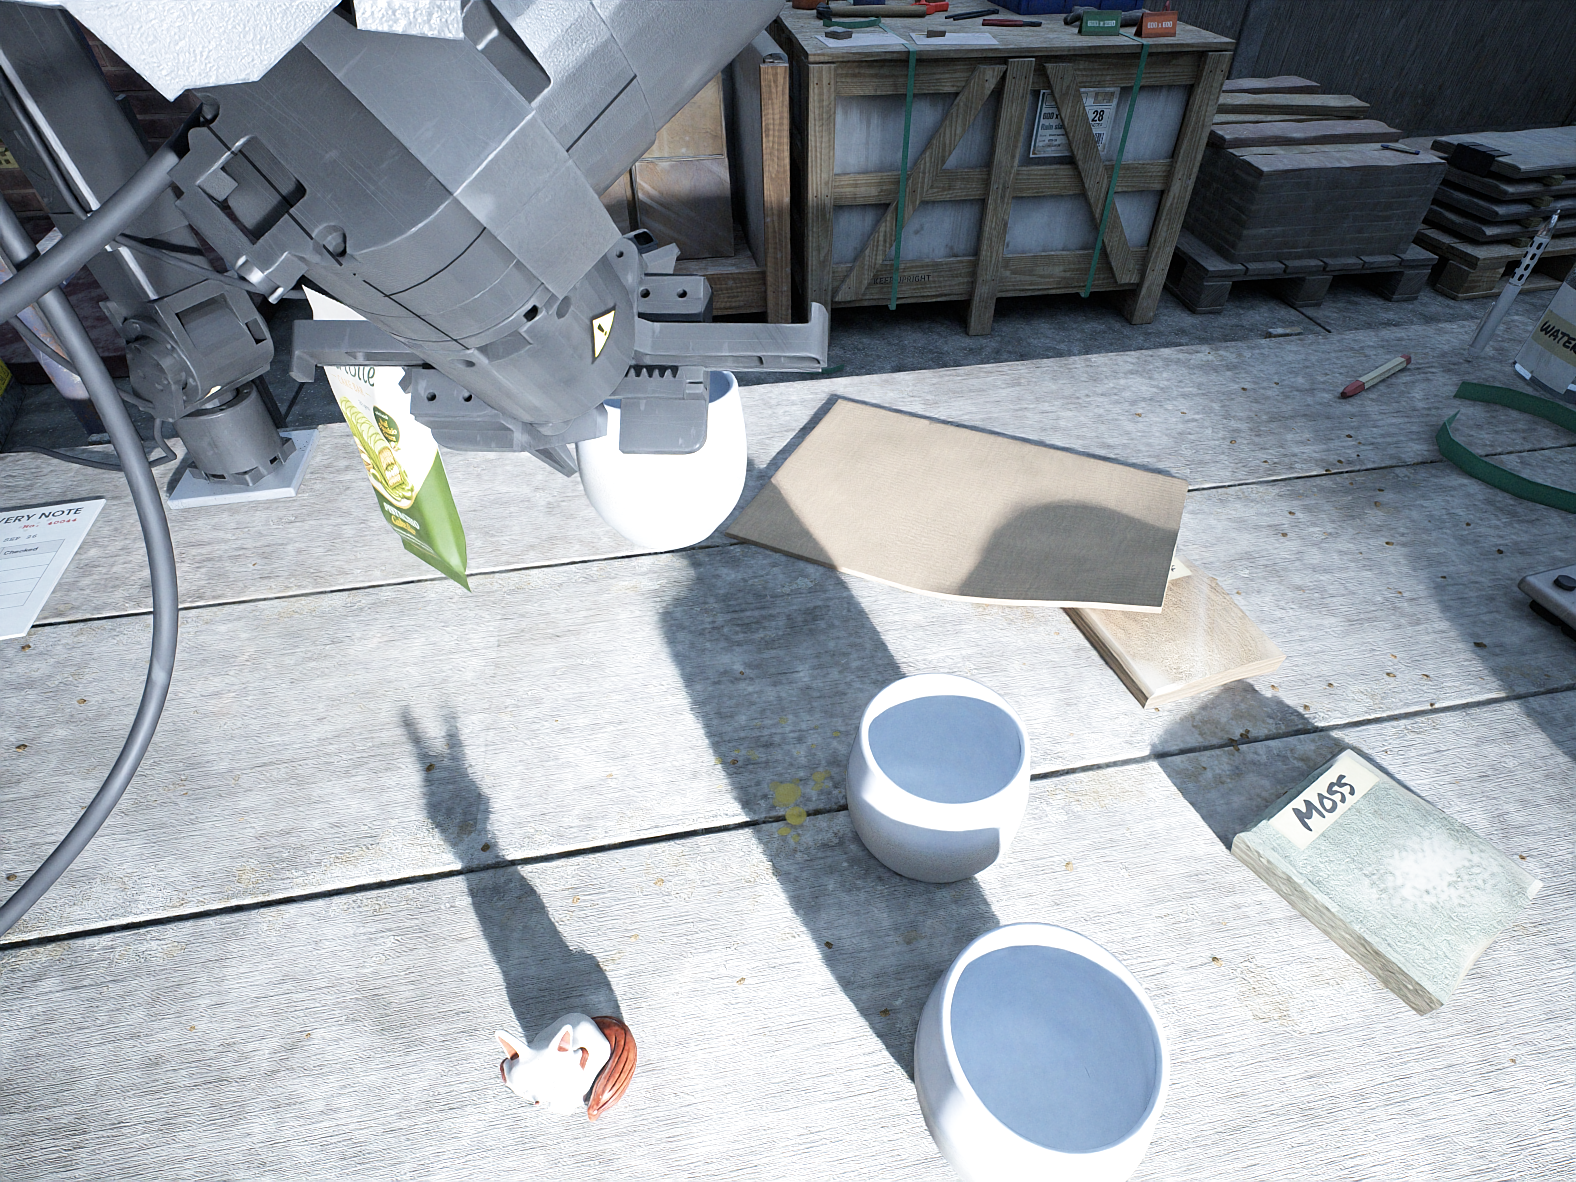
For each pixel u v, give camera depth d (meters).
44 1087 0.335
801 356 0.254
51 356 0.492
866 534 0.592
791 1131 0.324
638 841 0.421
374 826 0.423
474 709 0.479
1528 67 3.691
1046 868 0.406
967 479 0.642
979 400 0.741
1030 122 2.225
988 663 0.506
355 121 0.150
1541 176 2.618
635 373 0.264
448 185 0.146
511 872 0.404
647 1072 0.339
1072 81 2.125
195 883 0.400
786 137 2.115
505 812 0.429
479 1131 0.324
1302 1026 0.353
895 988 0.364
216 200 0.155
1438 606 0.545
